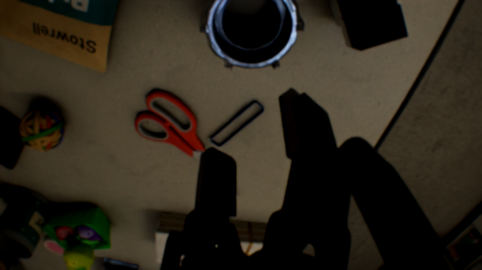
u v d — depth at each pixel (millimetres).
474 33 1141
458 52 1203
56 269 608
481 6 1057
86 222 405
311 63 316
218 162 157
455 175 1773
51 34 241
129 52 294
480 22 1106
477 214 2047
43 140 292
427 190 1842
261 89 333
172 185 423
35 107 324
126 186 421
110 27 255
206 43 295
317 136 105
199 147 367
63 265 591
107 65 300
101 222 441
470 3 1051
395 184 69
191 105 341
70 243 417
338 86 336
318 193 90
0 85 299
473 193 1943
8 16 224
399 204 65
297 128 110
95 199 438
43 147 300
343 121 368
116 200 440
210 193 141
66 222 409
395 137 1512
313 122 110
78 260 395
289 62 314
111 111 338
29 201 401
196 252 109
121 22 273
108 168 396
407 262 56
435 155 1628
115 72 307
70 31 241
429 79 1293
